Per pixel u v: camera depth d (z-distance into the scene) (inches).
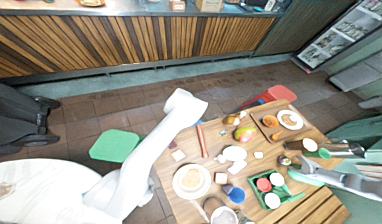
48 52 44.05
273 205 21.61
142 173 6.64
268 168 27.10
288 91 51.65
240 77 84.97
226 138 29.08
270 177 23.93
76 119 52.58
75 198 19.44
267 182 23.38
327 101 87.59
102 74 66.78
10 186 18.89
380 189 12.98
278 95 49.26
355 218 34.28
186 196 20.03
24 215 17.64
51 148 45.81
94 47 47.98
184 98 8.64
